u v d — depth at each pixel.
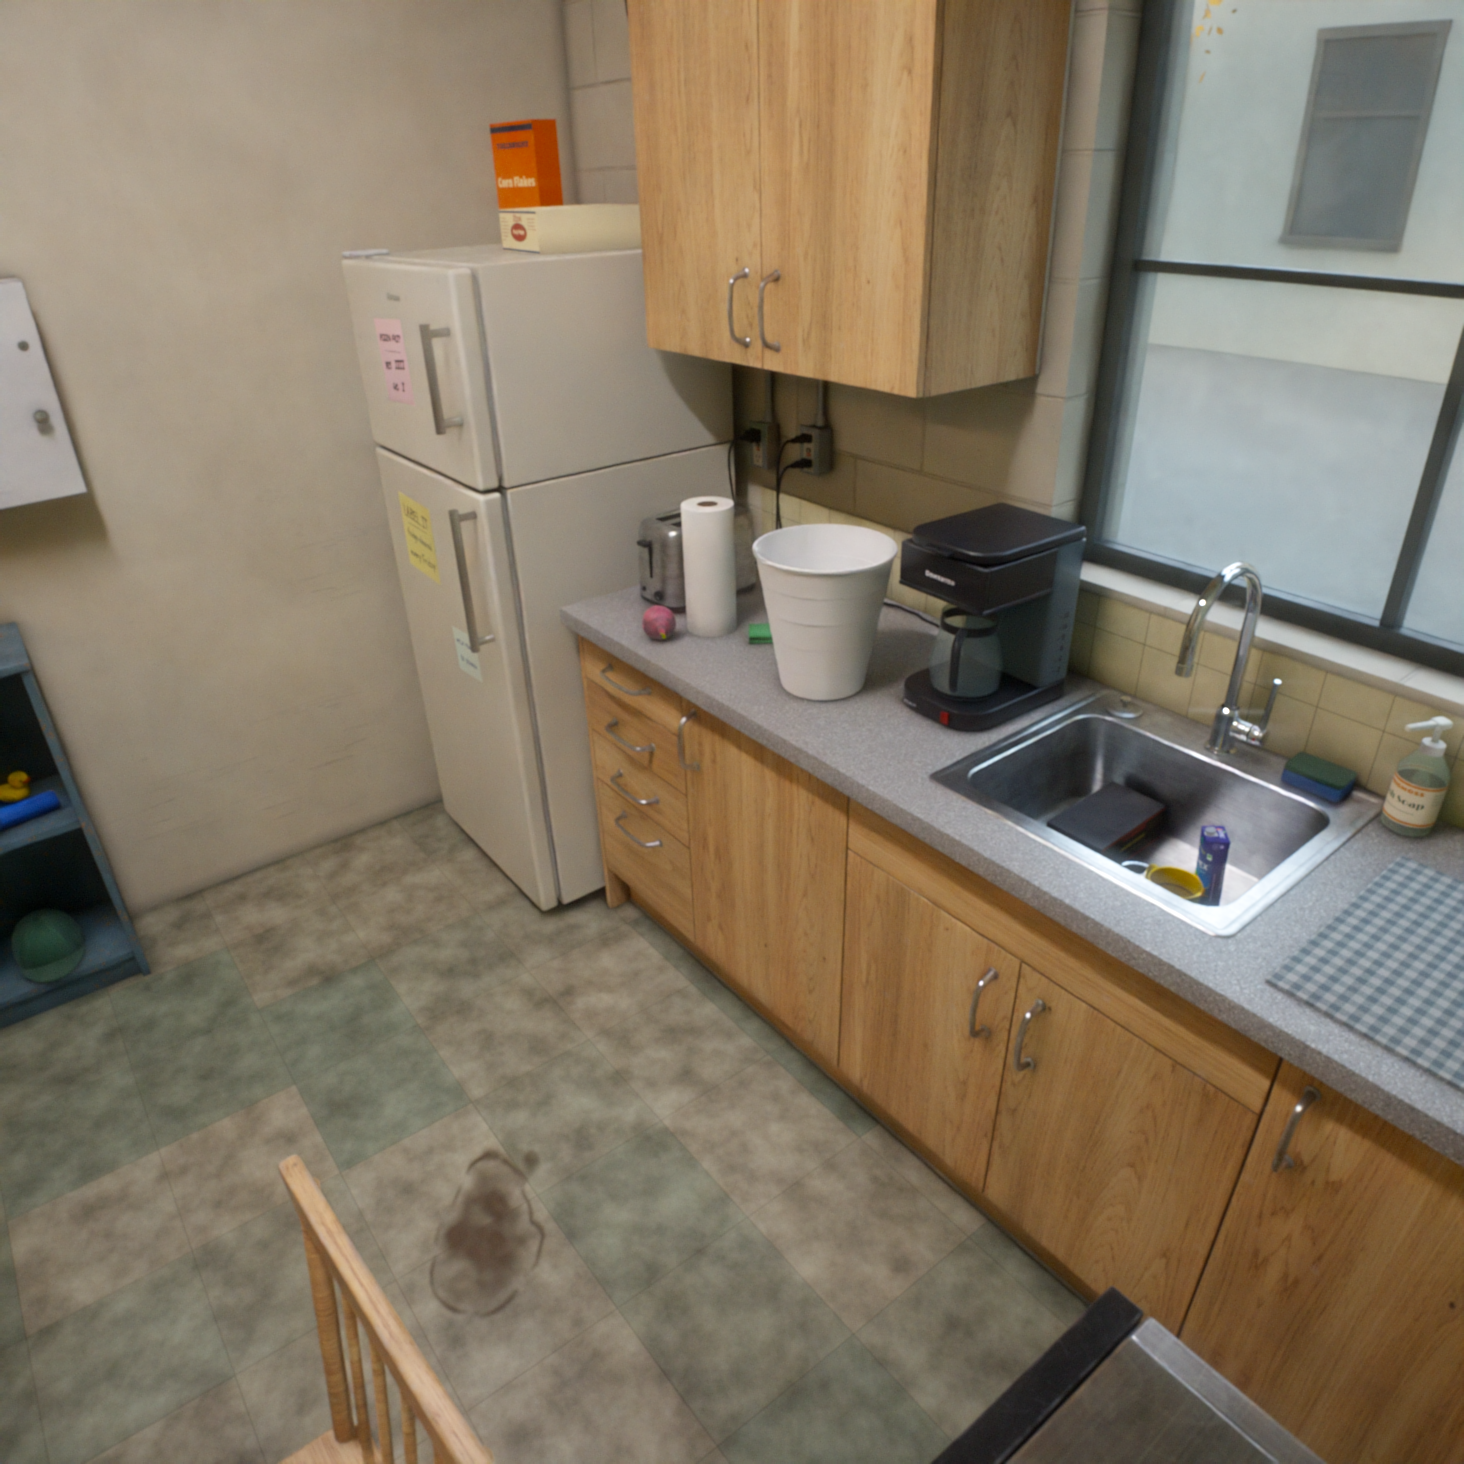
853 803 1.774
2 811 2.341
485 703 2.590
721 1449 1.607
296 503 2.712
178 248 2.318
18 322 2.066
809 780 1.859
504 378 2.123
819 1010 2.099
